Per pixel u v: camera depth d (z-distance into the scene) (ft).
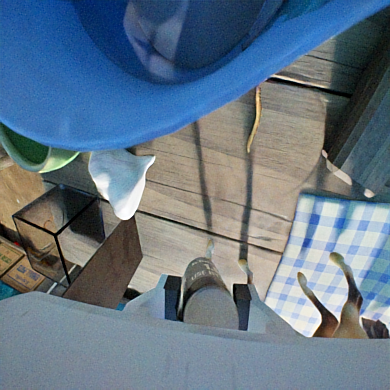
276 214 0.619
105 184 0.560
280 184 0.577
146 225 0.805
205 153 0.608
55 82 0.189
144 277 0.953
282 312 0.779
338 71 0.424
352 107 0.411
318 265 0.644
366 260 0.583
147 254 0.876
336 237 0.584
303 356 0.188
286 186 0.574
